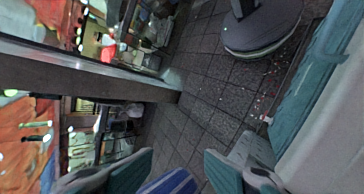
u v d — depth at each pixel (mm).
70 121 4240
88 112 4609
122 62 2109
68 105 3876
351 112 87
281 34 445
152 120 1882
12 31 1366
